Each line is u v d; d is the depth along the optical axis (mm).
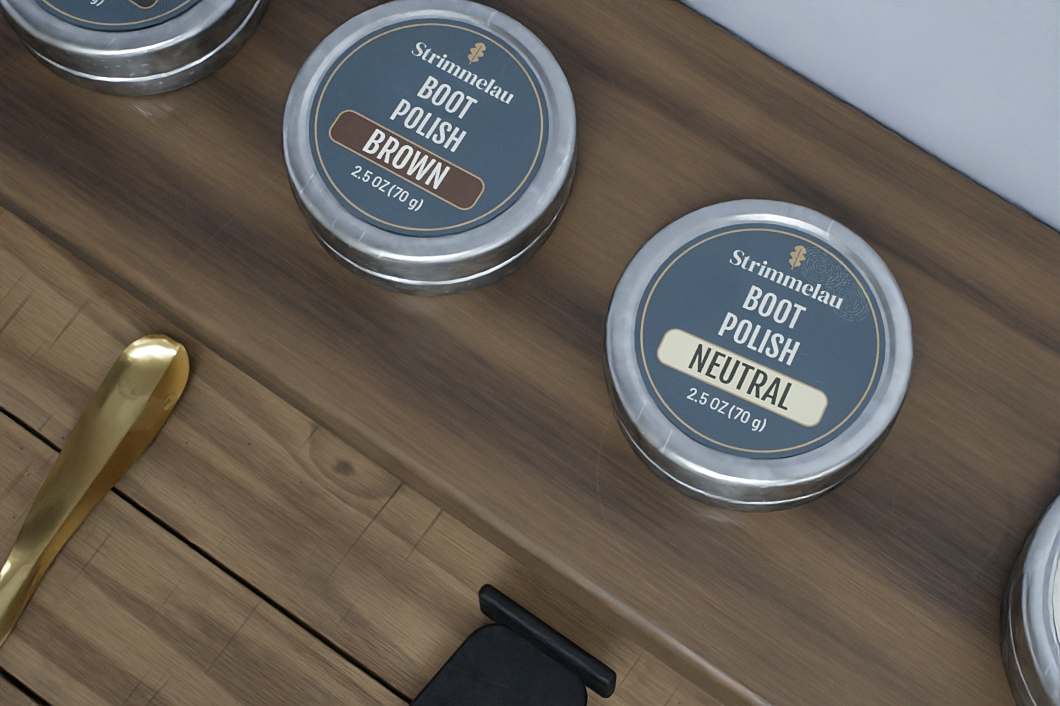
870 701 520
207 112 577
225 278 560
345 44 554
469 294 558
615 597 530
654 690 1085
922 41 531
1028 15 494
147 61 558
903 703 520
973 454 542
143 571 1109
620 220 565
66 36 555
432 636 1096
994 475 540
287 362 552
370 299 558
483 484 540
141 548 1113
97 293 1163
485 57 552
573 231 564
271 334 555
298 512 1119
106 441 1132
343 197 539
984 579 530
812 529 535
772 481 512
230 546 1113
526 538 535
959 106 546
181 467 1128
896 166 570
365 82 550
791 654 524
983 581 530
